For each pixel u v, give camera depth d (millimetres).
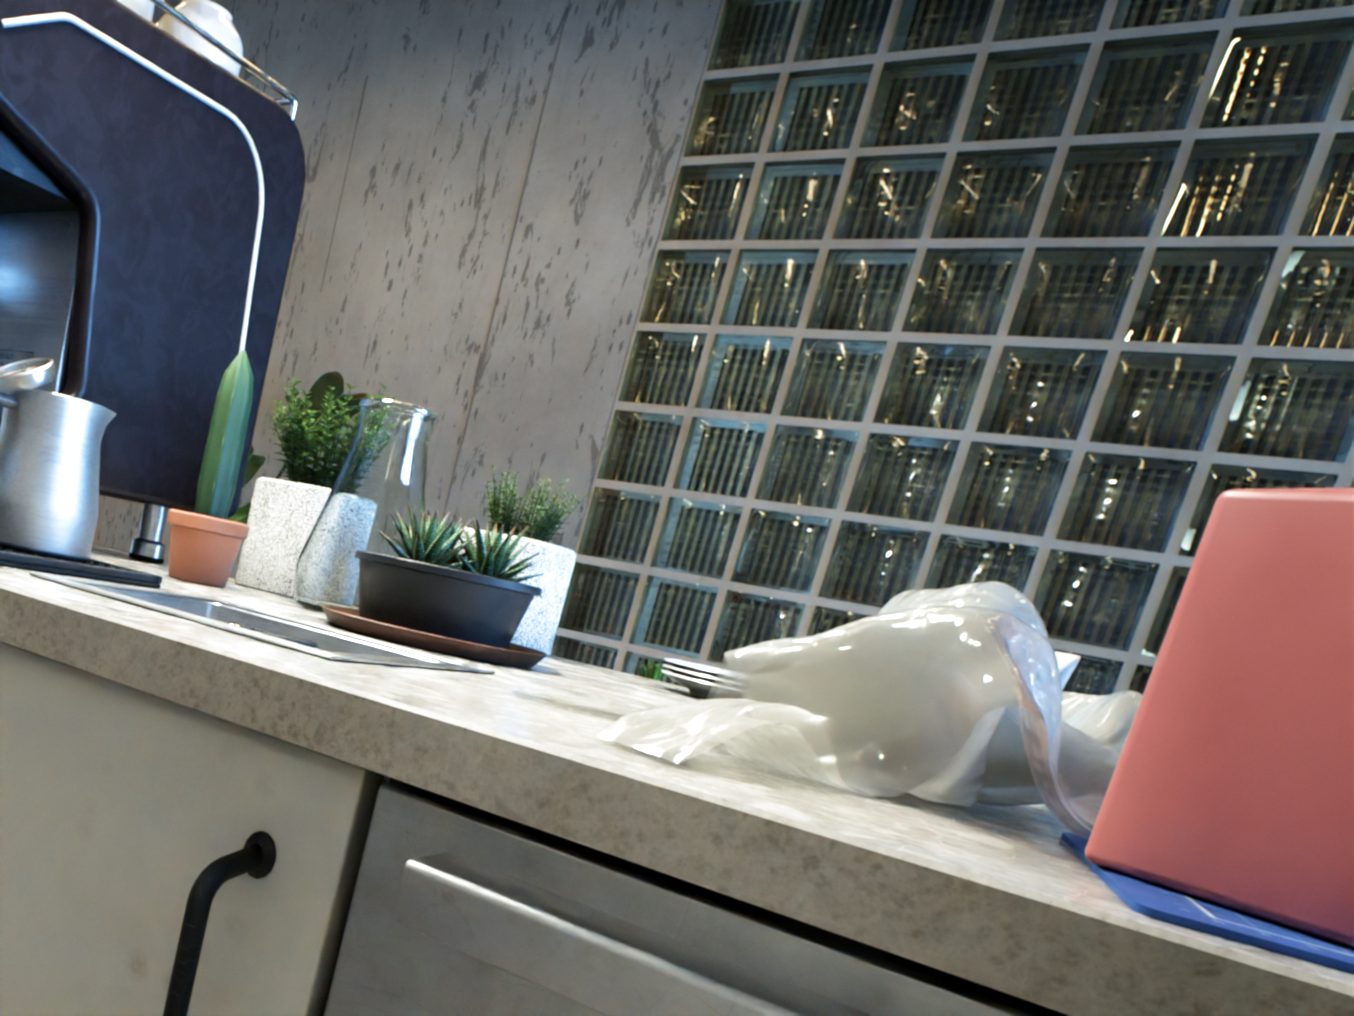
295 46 3561
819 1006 360
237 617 815
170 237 1167
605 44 2915
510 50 3086
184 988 504
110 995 594
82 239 1104
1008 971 319
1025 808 557
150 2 1144
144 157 1113
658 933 406
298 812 512
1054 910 312
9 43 973
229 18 1247
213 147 1175
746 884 364
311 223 3531
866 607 2549
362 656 600
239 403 1047
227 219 1218
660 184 2829
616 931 397
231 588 1117
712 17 2742
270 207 1260
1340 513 325
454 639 782
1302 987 280
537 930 401
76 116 1043
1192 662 354
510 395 3101
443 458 3239
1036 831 466
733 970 380
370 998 488
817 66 2597
